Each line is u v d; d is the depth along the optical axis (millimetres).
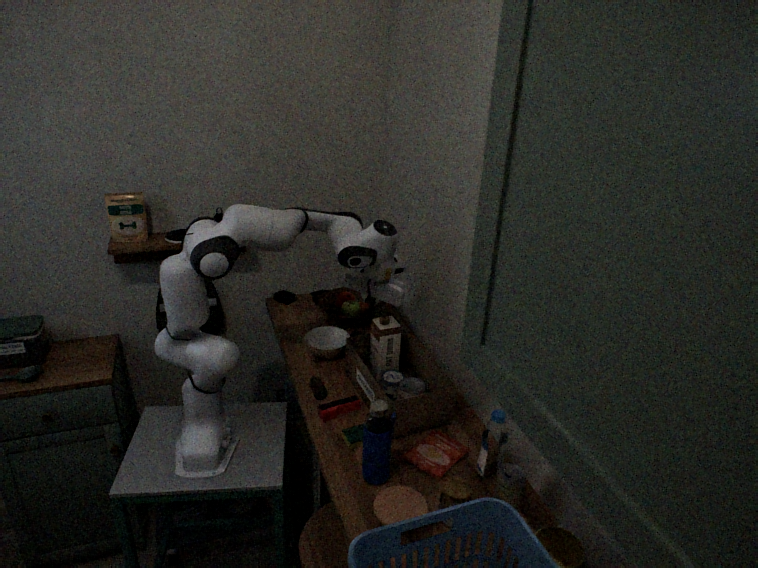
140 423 1781
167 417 1811
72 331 2040
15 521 1941
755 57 423
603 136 583
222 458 1640
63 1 1619
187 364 1525
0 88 1659
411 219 1942
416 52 1753
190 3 1723
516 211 753
